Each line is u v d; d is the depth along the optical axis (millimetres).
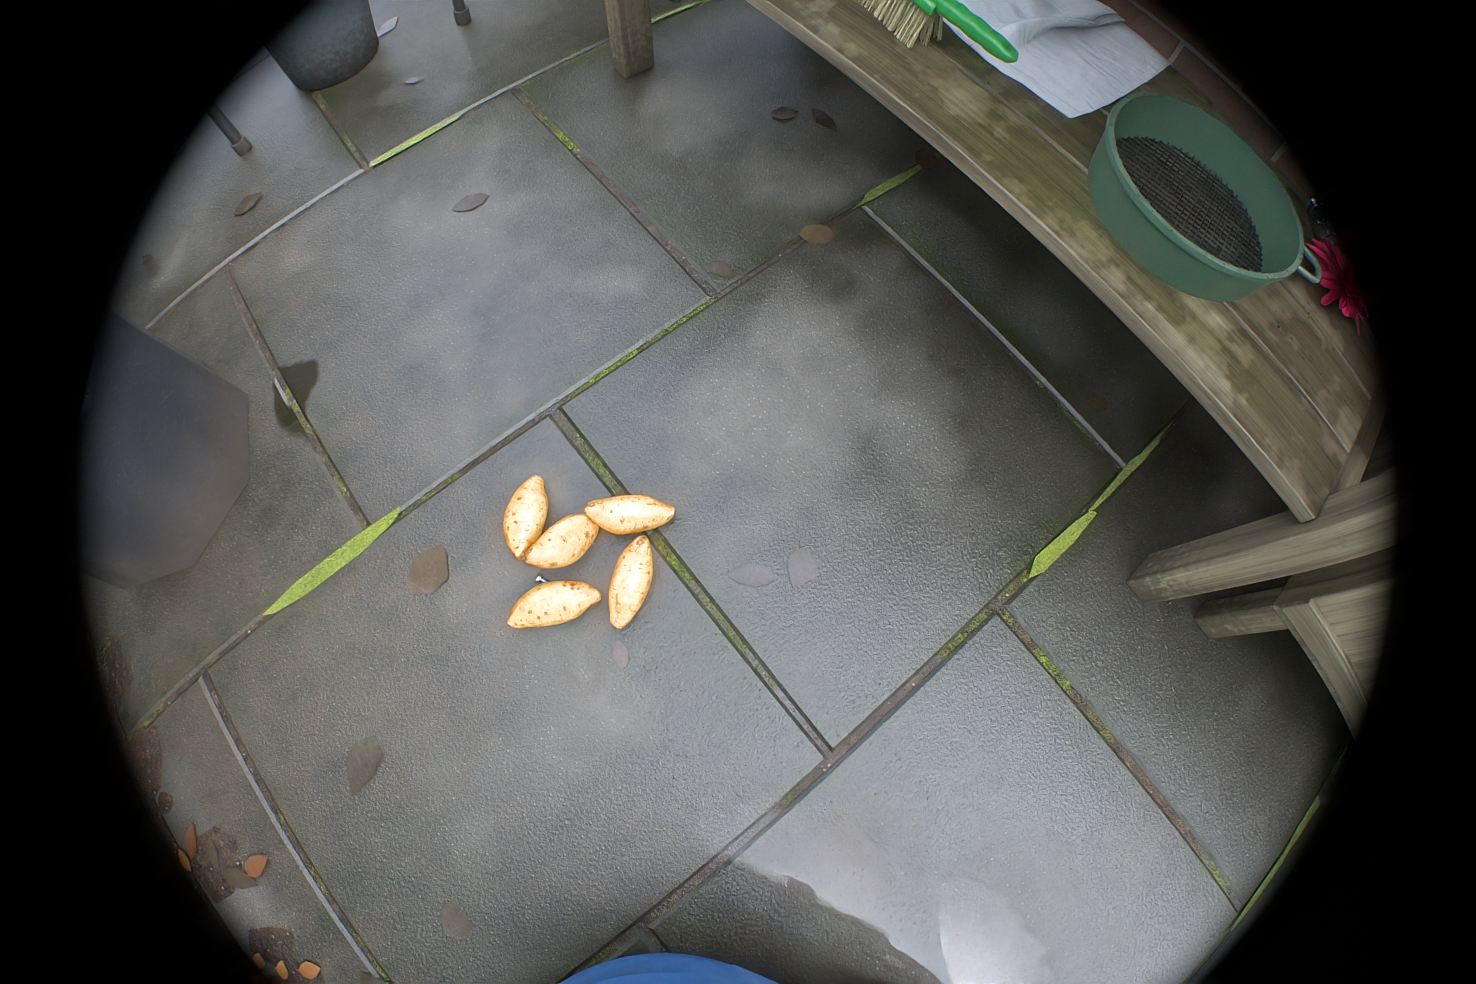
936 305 883
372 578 728
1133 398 859
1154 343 545
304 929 603
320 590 719
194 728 658
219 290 838
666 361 833
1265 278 496
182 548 688
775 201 923
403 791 660
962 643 746
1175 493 819
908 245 913
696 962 536
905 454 812
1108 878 668
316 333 821
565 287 859
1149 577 730
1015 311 889
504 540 750
